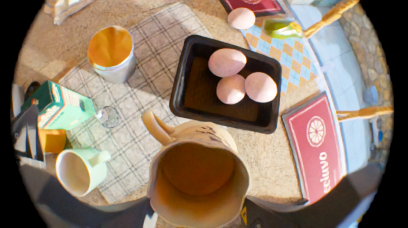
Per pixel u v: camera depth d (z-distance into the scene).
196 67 0.394
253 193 0.394
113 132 0.352
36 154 0.128
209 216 0.120
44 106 0.172
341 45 1.769
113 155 0.347
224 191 0.149
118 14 0.379
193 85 0.389
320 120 0.444
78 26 0.356
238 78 0.352
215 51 0.371
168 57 0.387
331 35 1.740
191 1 0.415
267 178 0.403
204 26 0.413
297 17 1.635
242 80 0.356
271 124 0.361
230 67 0.331
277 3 0.464
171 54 0.388
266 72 0.400
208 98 0.392
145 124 0.111
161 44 0.387
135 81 0.370
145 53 0.379
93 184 0.263
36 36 0.322
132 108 0.364
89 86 0.350
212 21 0.418
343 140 1.595
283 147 0.418
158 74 0.380
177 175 0.187
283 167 0.413
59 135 0.299
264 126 0.364
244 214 0.108
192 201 0.151
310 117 0.437
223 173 0.186
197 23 0.407
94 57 0.244
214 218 0.115
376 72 1.507
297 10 1.655
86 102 0.313
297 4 1.674
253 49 0.427
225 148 0.104
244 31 0.428
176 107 0.332
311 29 0.580
